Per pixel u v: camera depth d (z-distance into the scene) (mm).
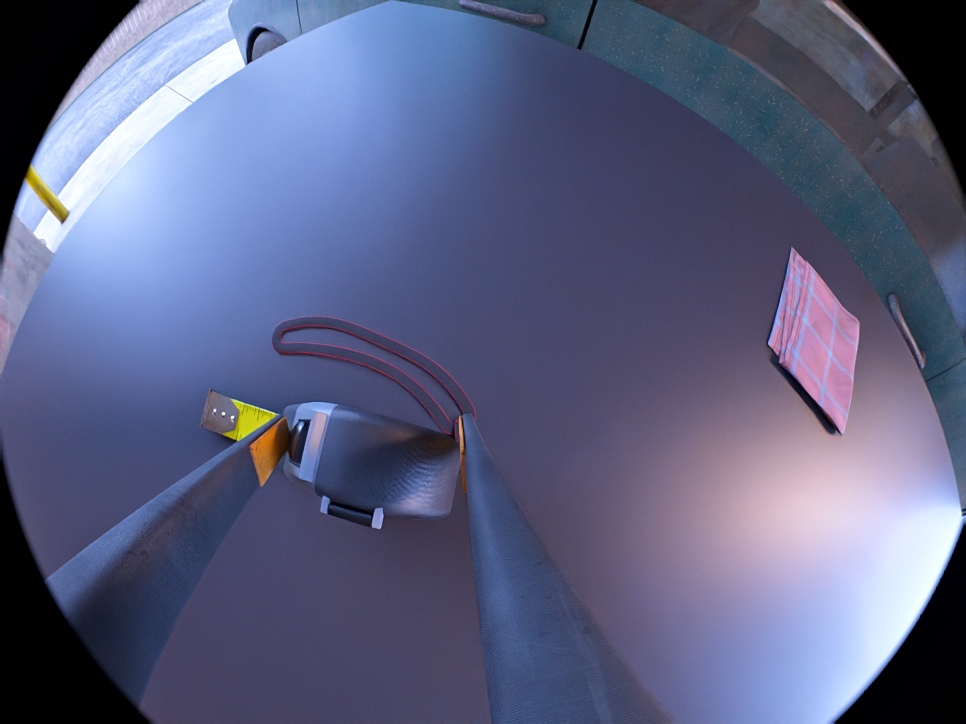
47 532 91
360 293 188
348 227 201
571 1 354
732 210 246
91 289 167
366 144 226
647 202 232
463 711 122
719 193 251
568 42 424
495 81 268
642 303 203
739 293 217
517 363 184
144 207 196
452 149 229
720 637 141
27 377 126
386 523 153
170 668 94
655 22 316
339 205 205
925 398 229
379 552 148
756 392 194
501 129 242
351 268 192
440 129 236
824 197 334
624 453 174
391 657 130
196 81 1564
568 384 183
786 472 178
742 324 209
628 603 149
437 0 455
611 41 385
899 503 177
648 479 171
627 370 189
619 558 157
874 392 212
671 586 153
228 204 201
